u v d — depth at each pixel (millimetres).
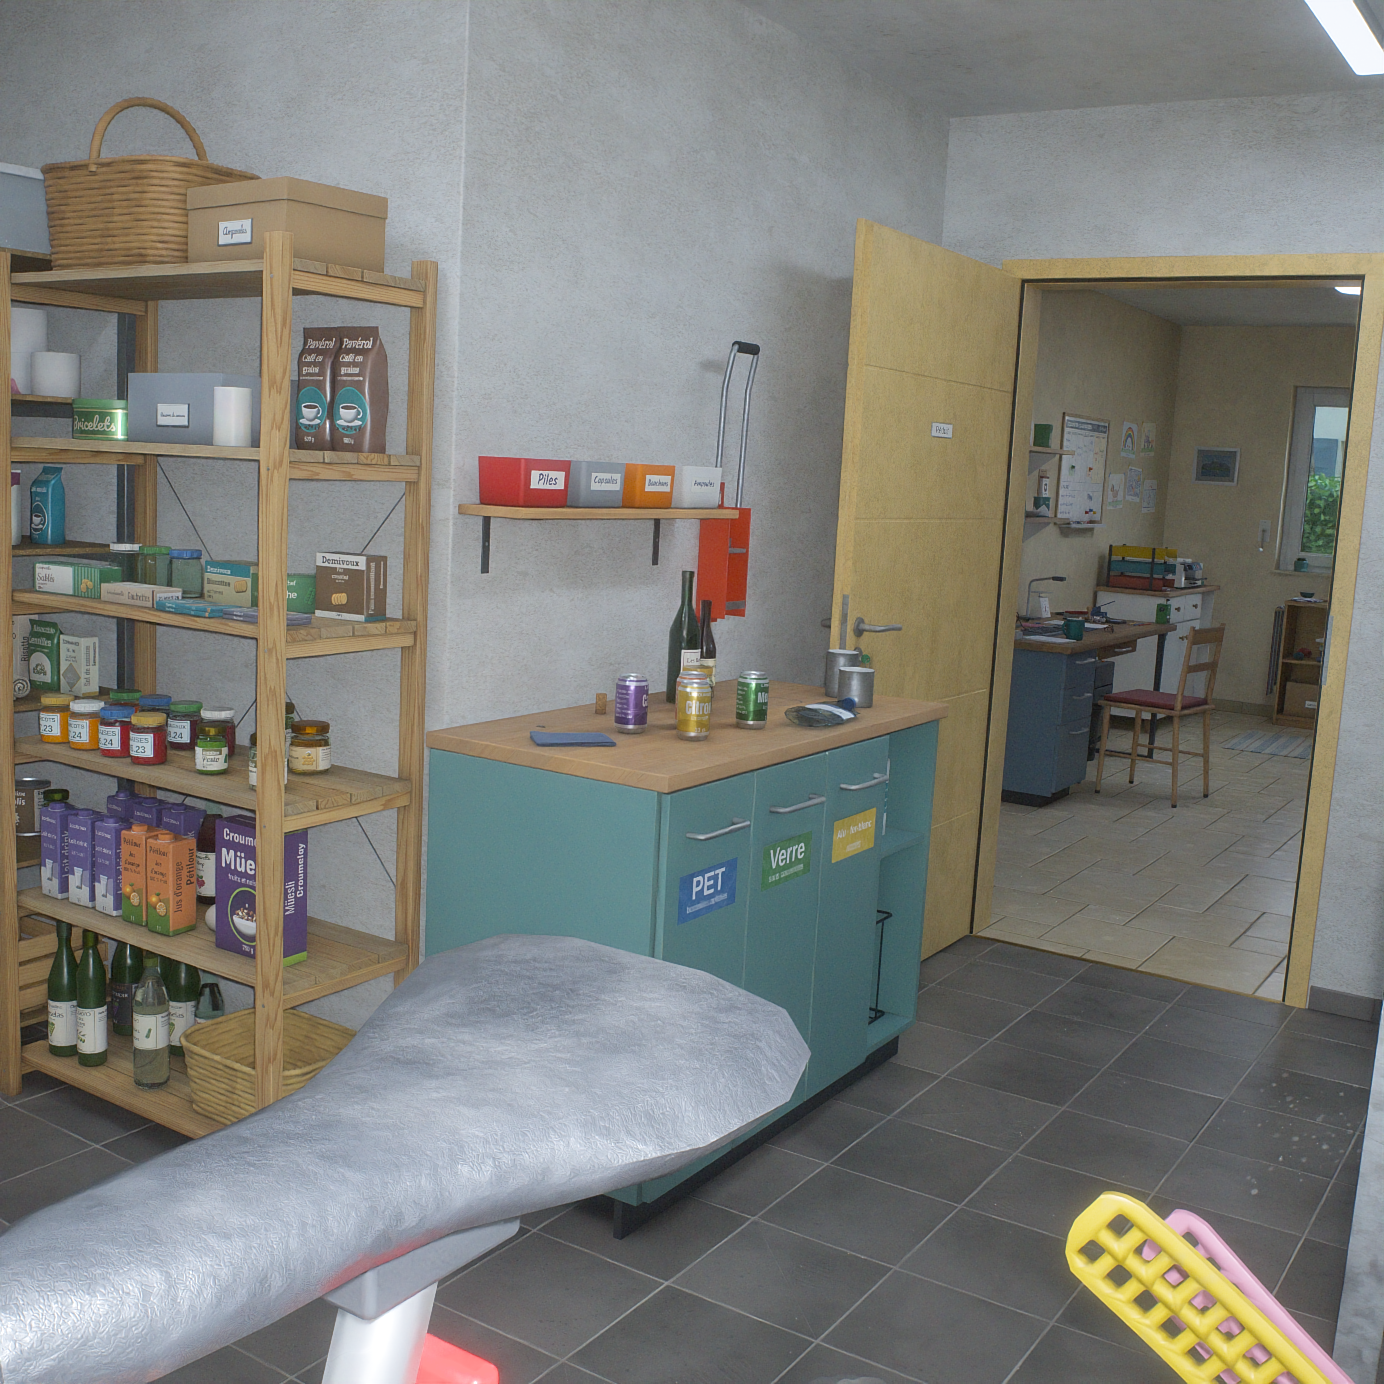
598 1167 389
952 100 4412
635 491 3245
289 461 2663
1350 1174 3243
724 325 3711
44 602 3085
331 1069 412
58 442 3010
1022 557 8086
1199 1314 975
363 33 2982
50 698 3174
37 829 3556
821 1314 2609
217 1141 356
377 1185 353
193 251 2831
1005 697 4844
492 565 3096
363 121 3004
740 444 3842
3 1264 296
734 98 3624
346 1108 378
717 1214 2948
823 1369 2445
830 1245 2852
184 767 3030
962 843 4689
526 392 3118
